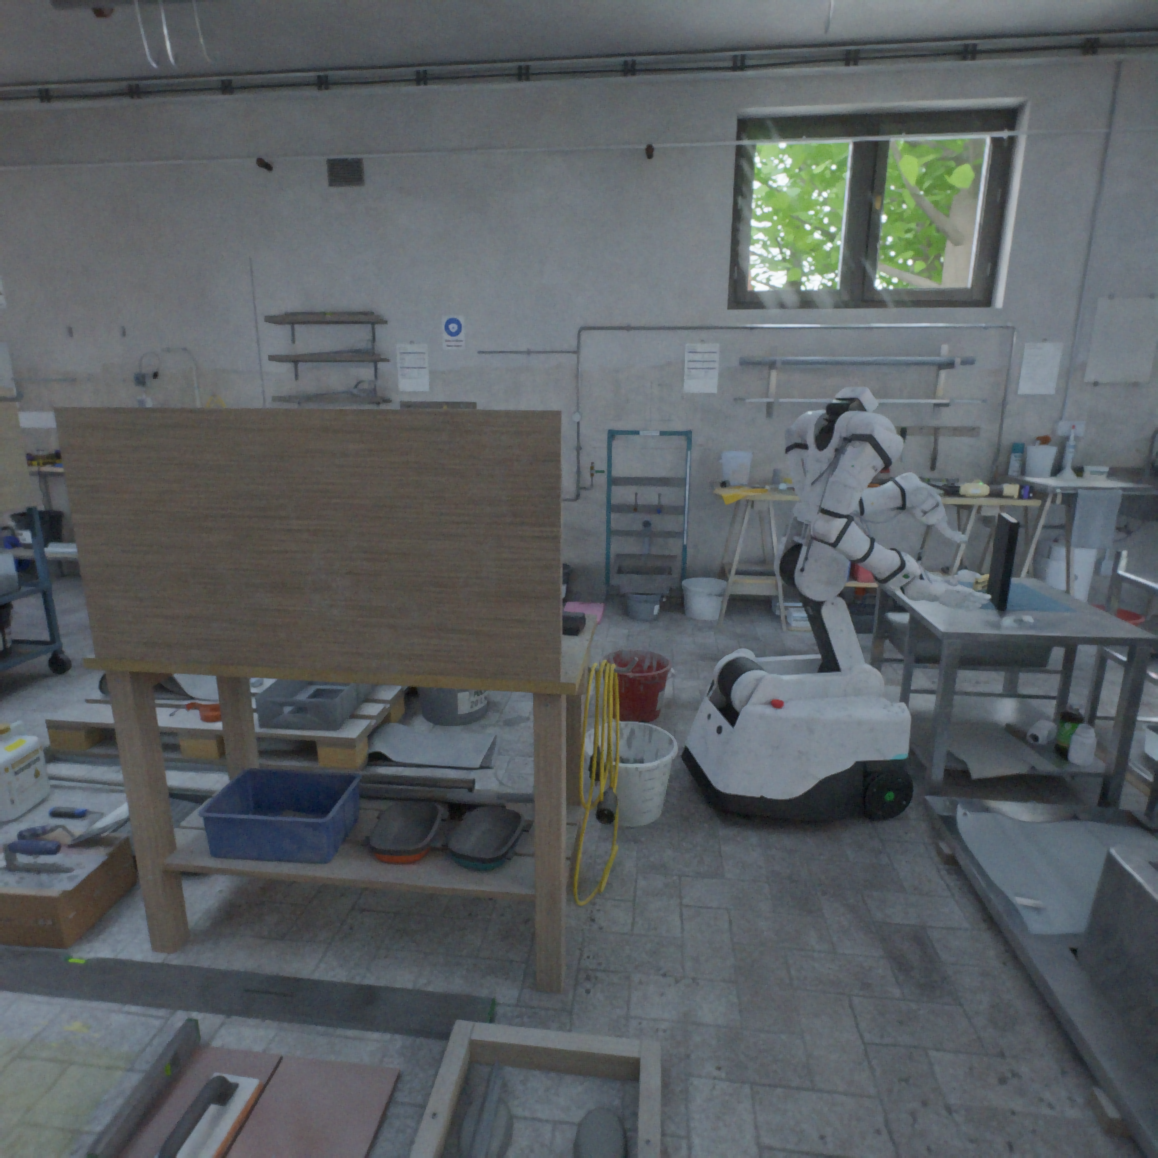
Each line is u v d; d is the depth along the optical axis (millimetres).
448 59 4131
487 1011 1514
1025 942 1685
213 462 1357
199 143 4478
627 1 3520
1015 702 2781
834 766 2137
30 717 2935
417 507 1331
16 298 4863
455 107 4255
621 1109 1325
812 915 1830
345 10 3618
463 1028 1425
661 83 4097
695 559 4737
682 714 3003
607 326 4379
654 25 3743
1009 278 4125
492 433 1281
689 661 3617
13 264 4809
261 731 2506
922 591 2093
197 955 1686
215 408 1331
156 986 1573
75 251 4737
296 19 3707
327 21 3724
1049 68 3861
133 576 1436
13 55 4116
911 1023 1513
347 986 1576
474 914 1826
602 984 1609
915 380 4313
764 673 2216
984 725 2581
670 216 4259
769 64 3982
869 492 2346
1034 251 4077
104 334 4850
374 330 4623
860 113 4138
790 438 2382
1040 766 2290
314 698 2746
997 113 4065
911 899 1892
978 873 1932
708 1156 1244
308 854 1624
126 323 4814
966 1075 1397
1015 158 4059
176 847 1684
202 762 2562
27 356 4954
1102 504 3698
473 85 4163
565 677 1403
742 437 4513
